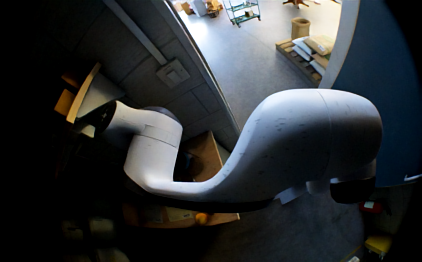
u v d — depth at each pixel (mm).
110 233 1121
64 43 127
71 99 181
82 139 253
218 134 959
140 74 370
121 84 368
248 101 1656
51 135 161
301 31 1248
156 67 372
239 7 2087
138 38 253
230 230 1106
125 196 869
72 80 189
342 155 64
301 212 894
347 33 328
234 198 102
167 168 192
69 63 188
